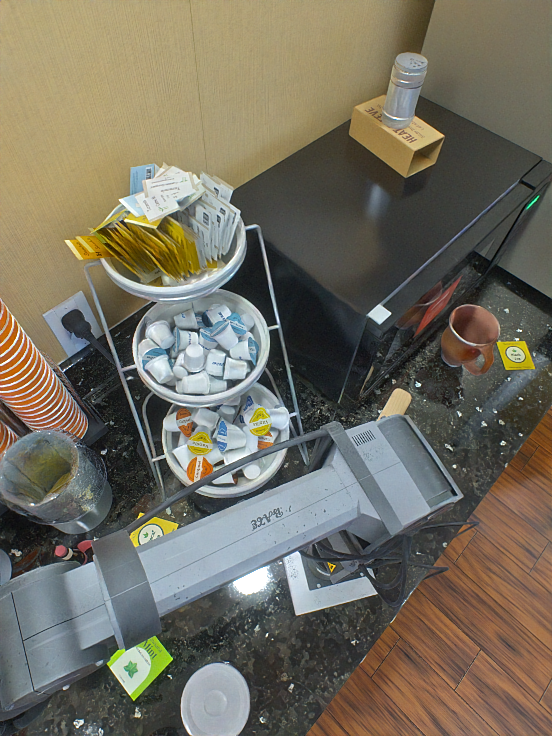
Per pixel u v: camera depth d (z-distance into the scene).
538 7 0.728
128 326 0.851
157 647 0.678
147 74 0.591
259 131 0.809
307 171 0.802
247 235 0.740
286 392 0.905
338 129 0.869
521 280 1.077
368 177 0.799
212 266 0.663
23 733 0.622
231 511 0.311
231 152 0.791
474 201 0.777
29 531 0.756
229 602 0.713
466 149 0.851
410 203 0.769
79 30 0.502
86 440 0.805
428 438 0.865
